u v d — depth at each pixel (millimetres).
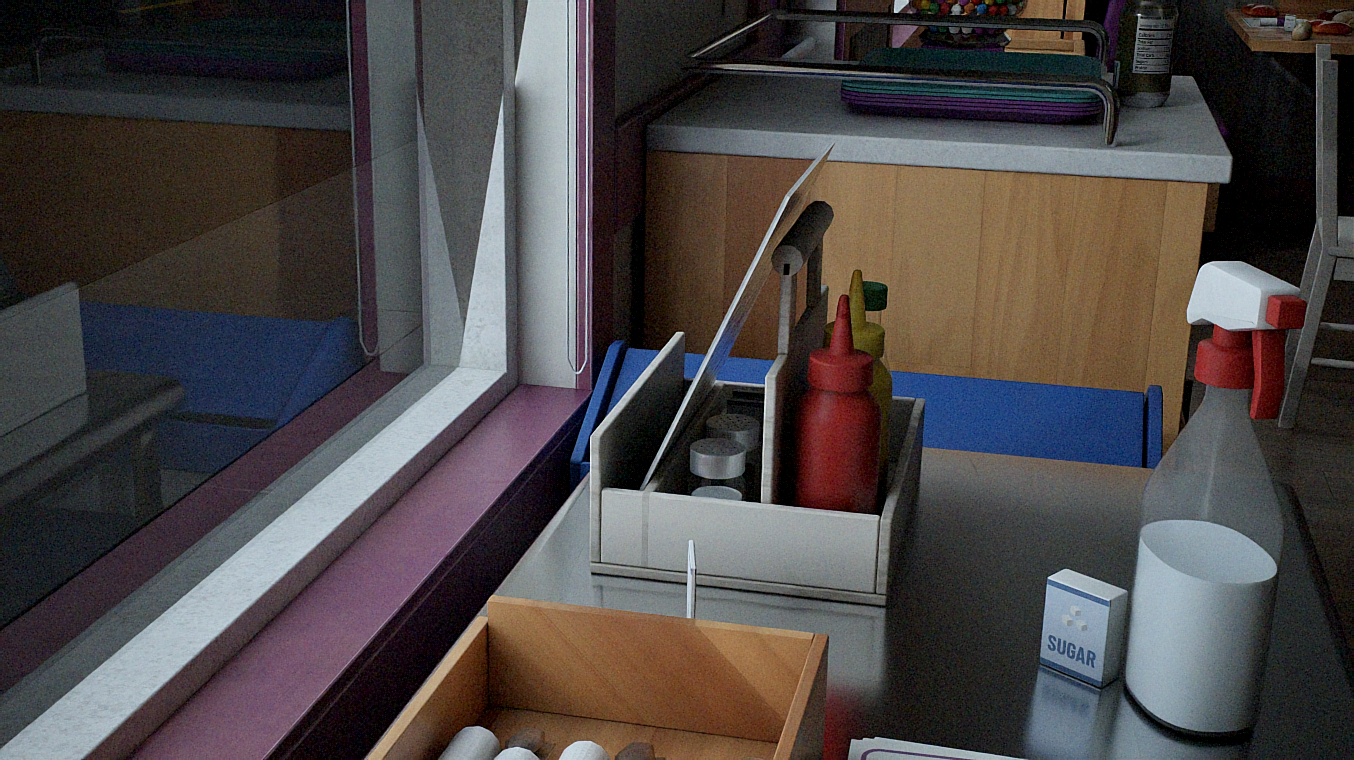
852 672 1018
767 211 1796
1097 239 1728
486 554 1382
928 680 1011
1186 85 2165
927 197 1754
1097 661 1003
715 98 1981
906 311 1795
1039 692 1000
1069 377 1777
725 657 920
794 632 911
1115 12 5595
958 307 1781
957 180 1742
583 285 1653
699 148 1787
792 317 1128
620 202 1728
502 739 927
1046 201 1728
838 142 1752
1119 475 1348
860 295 1165
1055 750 936
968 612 1102
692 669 926
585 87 1594
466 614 1345
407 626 1216
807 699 841
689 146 1789
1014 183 1730
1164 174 1690
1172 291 1727
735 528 1113
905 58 2184
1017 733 953
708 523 1116
